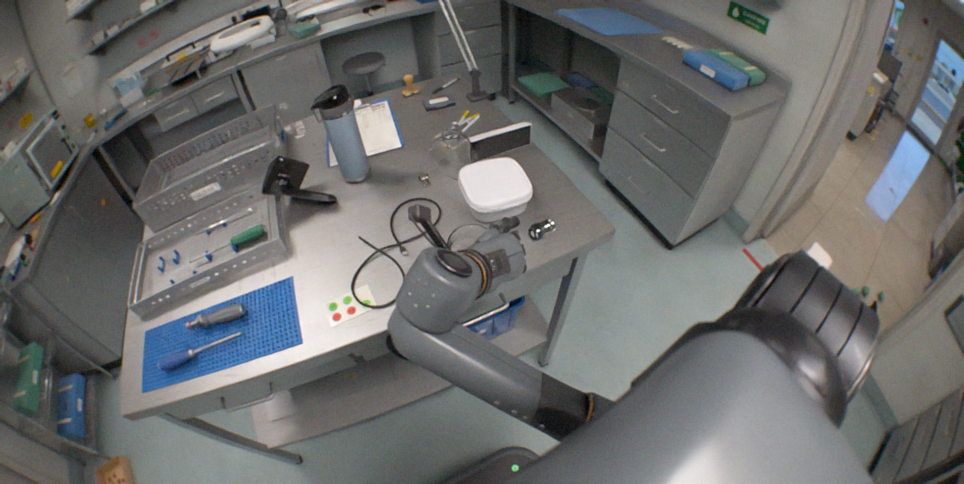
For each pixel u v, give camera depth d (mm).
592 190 2168
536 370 408
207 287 699
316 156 1007
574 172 2286
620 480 76
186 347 589
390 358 1234
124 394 488
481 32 2389
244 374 563
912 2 1945
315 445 1229
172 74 1723
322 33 1901
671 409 90
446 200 852
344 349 621
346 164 857
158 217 812
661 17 1773
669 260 1784
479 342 402
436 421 1318
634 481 75
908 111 3136
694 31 1608
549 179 886
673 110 1398
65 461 702
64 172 1206
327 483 1119
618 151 1867
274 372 577
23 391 538
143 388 504
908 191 2045
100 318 1233
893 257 1550
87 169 1385
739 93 1238
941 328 541
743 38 1360
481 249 472
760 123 1301
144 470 974
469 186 780
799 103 1208
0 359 410
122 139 2030
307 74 2052
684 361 108
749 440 74
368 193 883
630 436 88
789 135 1330
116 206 1685
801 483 58
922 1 1669
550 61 3100
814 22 941
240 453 1160
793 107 1250
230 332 621
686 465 74
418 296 352
